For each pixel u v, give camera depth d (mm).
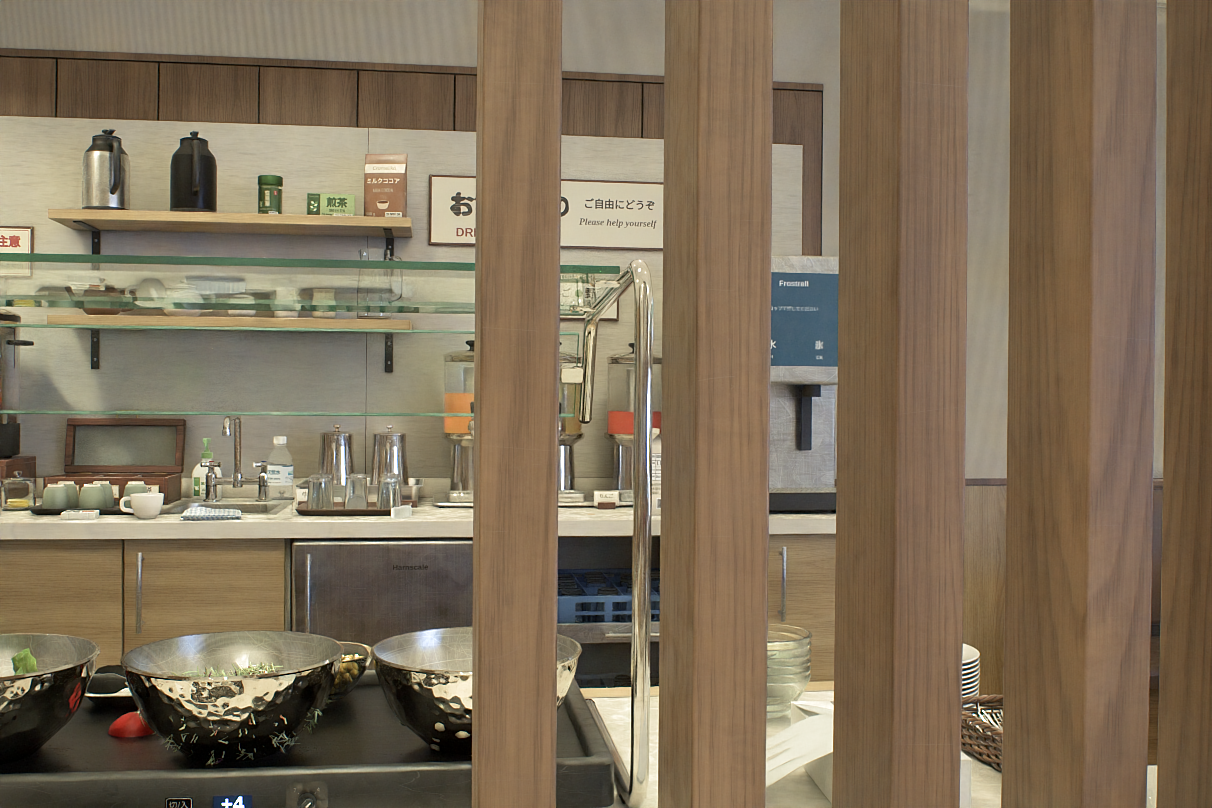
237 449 3420
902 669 556
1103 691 571
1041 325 614
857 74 608
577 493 3423
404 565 2992
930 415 557
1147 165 572
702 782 543
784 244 3831
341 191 3629
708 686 543
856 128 609
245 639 1354
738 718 545
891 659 557
